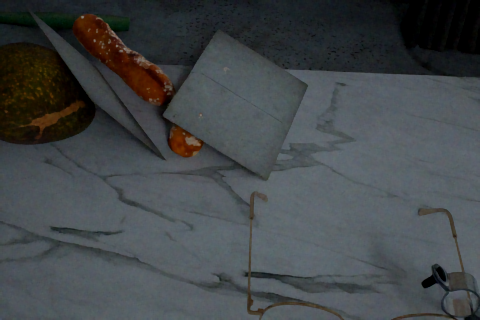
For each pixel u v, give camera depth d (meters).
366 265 0.625
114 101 0.709
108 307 0.573
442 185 0.701
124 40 0.821
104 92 0.702
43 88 0.643
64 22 0.819
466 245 0.651
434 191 0.695
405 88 0.803
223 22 0.862
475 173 0.717
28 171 0.667
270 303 0.589
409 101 0.787
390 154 0.726
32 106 0.640
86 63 0.747
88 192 0.655
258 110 0.733
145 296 0.583
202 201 0.660
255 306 0.586
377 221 0.662
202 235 0.632
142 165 0.685
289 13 0.888
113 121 0.724
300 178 0.691
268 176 0.686
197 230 0.636
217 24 0.858
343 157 0.717
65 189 0.655
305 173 0.697
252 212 0.611
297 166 0.702
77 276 0.591
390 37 0.871
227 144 0.688
